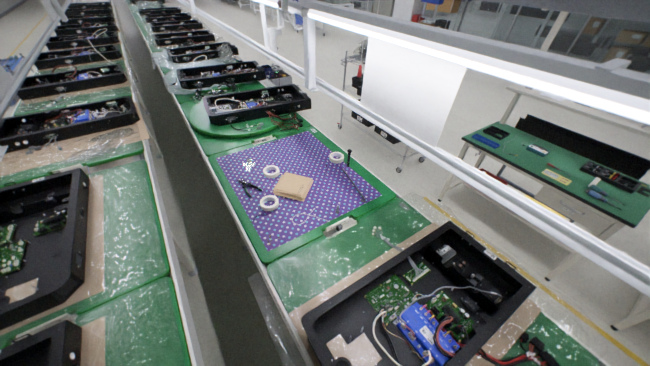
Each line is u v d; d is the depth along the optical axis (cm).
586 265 219.7
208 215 251.2
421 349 96.5
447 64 65.0
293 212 150.4
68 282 114.7
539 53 42.8
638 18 45.8
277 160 188.7
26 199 152.2
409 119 81.9
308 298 112.6
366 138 367.9
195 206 259.8
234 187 165.4
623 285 206.6
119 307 107.7
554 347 100.5
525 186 296.5
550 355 97.0
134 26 892.0
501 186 65.6
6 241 128.7
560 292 200.8
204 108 240.8
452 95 66.9
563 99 186.9
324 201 157.9
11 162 178.6
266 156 192.1
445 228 131.1
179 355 95.3
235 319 179.8
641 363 165.9
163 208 162.3
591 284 206.6
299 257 127.9
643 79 34.0
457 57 53.7
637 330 181.1
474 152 347.5
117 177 170.0
